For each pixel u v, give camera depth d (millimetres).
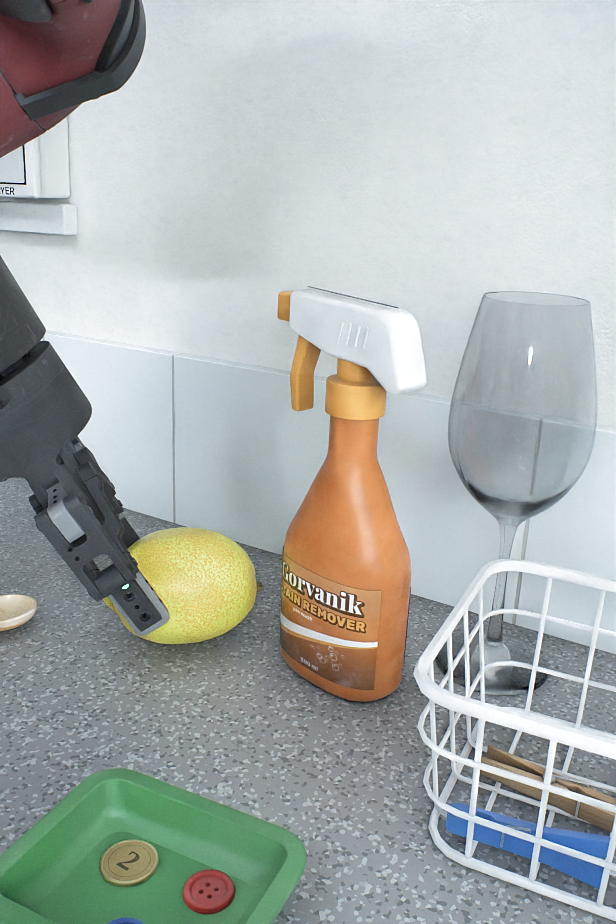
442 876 350
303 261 594
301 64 556
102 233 686
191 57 599
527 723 311
